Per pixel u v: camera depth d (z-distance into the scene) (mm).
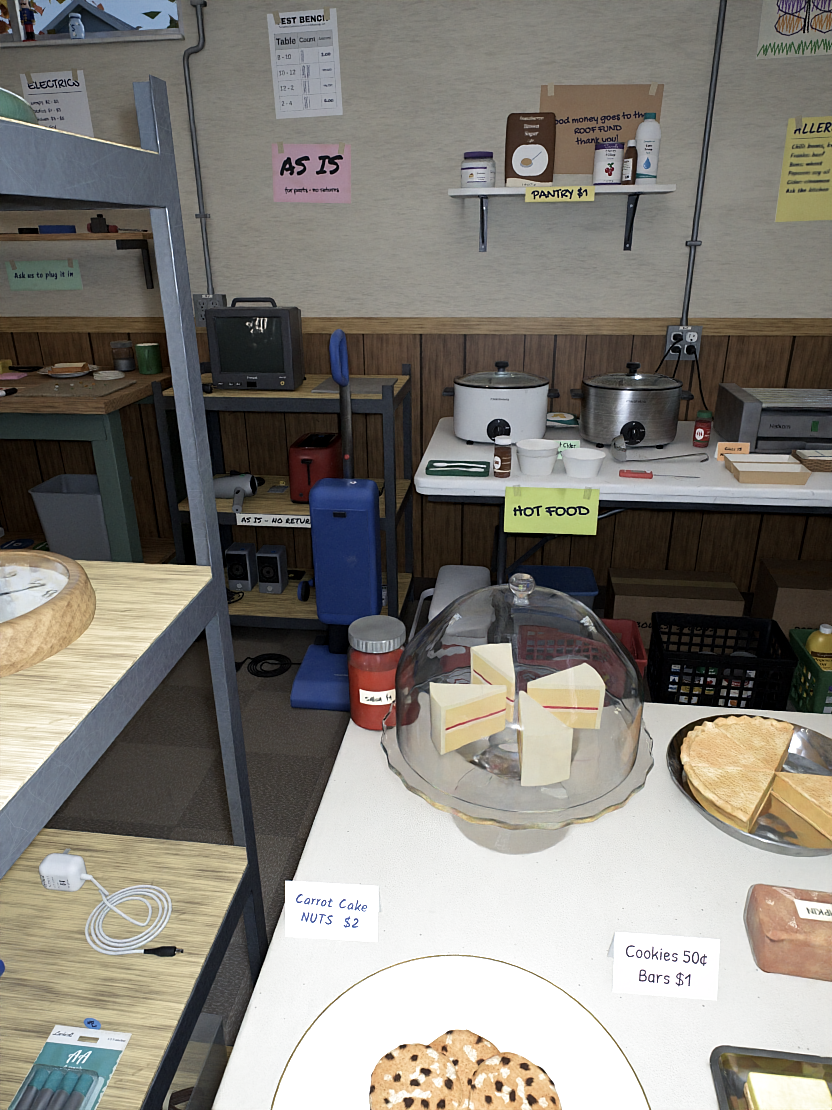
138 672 682
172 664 751
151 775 2036
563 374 2592
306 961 666
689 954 627
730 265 2397
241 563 2764
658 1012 619
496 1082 547
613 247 2421
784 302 2417
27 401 2202
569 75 2257
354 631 946
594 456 2038
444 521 2858
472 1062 570
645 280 2446
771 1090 537
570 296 2495
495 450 1970
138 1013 815
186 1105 1126
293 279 2591
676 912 710
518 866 764
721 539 2743
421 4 2238
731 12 2148
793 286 2396
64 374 2543
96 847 1038
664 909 714
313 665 2400
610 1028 607
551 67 2255
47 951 887
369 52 2302
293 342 2350
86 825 1864
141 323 2714
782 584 2488
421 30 2263
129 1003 825
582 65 2243
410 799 857
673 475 1967
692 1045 594
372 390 2353
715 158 2290
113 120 2471
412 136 2375
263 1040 601
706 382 2541
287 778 2018
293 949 678
